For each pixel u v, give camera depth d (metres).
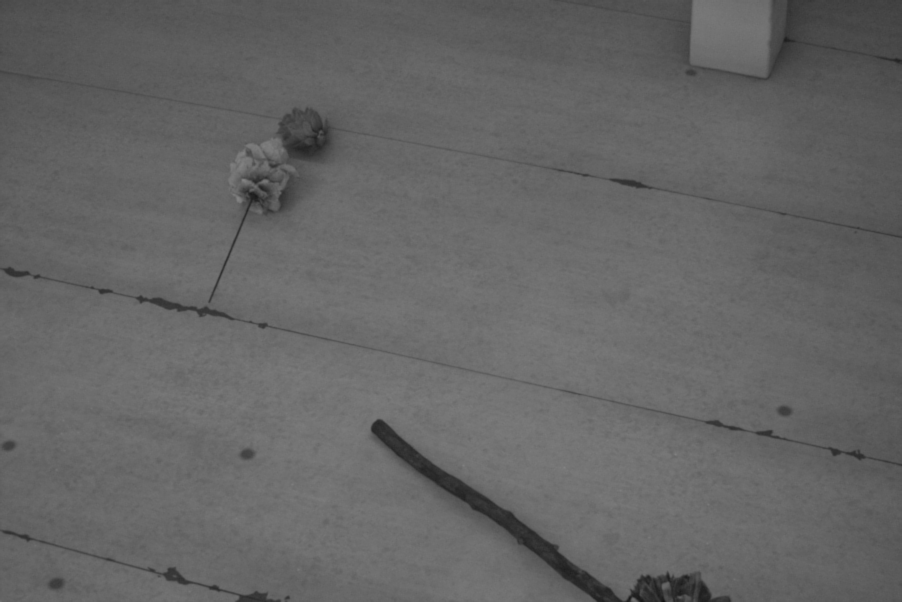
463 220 1.215
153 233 1.219
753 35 1.294
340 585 1.001
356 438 1.078
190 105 1.320
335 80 1.333
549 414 1.086
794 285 1.157
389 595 0.994
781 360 1.110
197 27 1.392
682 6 1.386
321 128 1.261
